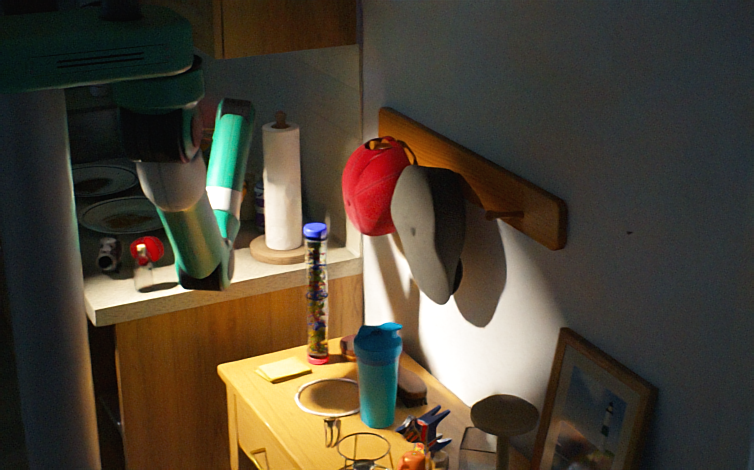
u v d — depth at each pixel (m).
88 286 2.631
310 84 2.870
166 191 2.036
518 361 2.253
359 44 2.601
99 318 2.535
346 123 2.727
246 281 2.669
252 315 2.706
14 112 1.827
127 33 1.820
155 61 1.848
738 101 1.624
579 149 1.966
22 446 3.742
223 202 2.408
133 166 3.372
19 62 1.760
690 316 1.790
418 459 2.140
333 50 2.722
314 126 2.892
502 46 2.117
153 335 2.608
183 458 2.749
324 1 2.530
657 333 1.867
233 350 2.714
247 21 2.466
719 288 1.722
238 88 3.313
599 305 1.991
